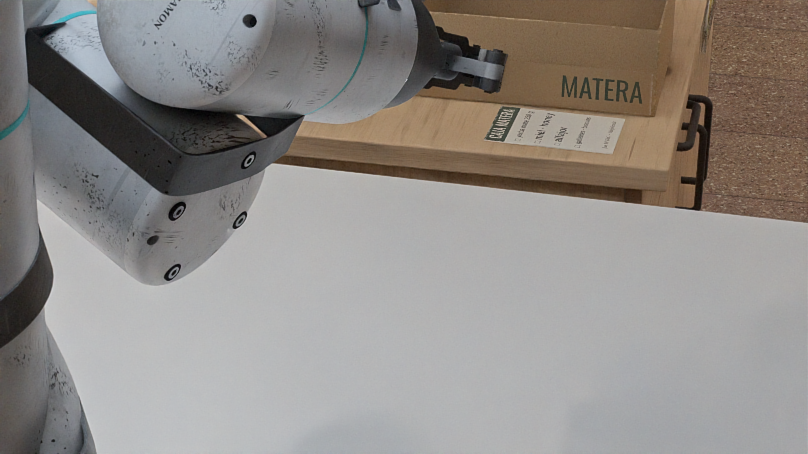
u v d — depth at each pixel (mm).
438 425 1648
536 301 1836
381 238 1948
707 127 3053
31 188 805
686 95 2428
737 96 4418
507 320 1805
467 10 2575
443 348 1760
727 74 4530
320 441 1626
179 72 962
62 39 1025
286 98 1017
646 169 2229
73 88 1001
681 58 2514
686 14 2652
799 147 4178
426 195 2033
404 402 1680
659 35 2303
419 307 1825
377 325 1796
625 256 1916
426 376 1718
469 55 1252
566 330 1789
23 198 796
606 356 1748
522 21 2331
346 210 2002
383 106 1123
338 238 1947
